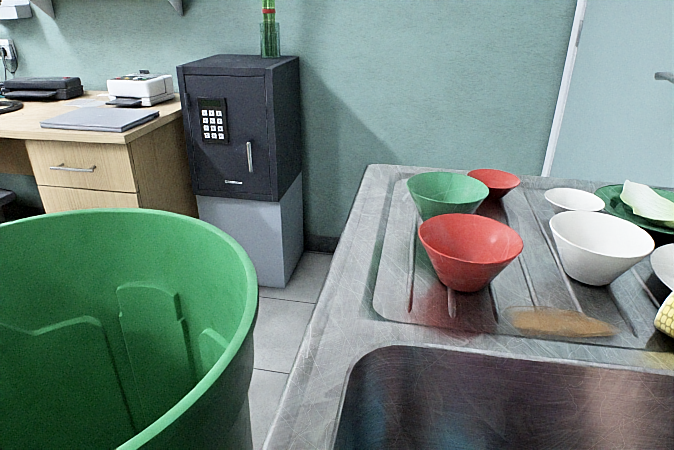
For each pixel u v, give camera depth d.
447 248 0.532
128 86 1.724
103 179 1.507
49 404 0.928
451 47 1.714
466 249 0.533
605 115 1.293
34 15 1.951
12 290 0.825
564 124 1.666
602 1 1.365
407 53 1.754
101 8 1.885
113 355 0.982
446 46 1.716
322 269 2.102
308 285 1.986
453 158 1.912
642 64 1.083
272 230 1.836
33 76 2.093
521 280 0.513
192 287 0.876
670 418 0.395
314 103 1.913
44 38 1.994
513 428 0.432
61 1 1.901
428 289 0.497
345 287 0.488
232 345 0.520
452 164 1.924
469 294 0.489
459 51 1.715
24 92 1.868
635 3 1.136
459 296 0.486
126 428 1.059
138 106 1.758
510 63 1.700
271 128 1.615
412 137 1.903
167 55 1.931
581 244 0.545
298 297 1.907
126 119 1.484
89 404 0.990
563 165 1.642
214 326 0.884
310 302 1.877
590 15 1.464
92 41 1.961
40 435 0.928
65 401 0.952
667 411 0.392
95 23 1.920
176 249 0.852
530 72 1.701
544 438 0.430
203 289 0.859
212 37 1.861
